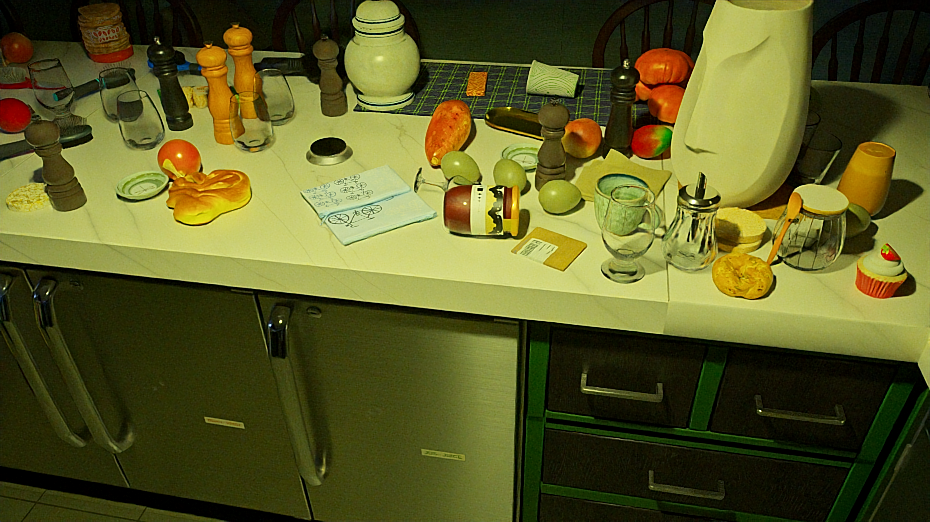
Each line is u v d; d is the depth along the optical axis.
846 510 1.317
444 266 1.158
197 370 1.441
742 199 1.227
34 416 1.660
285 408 1.358
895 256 1.037
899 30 2.685
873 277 1.051
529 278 1.128
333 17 2.184
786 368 1.147
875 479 1.275
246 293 1.286
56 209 1.316
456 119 1.427
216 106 1.471
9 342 1.407
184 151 1.357
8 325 1.383
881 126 1.528
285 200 1.333
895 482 1.152
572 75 1.632
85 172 1.437
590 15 2.875
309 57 1.741
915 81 1.960
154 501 1.886
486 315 1.223
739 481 1.326
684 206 1.070
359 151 1.484
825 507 1.323
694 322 1.090
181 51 1.986
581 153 1.406
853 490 1.282
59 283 1.366
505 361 1.258
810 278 1.113
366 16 1.529
